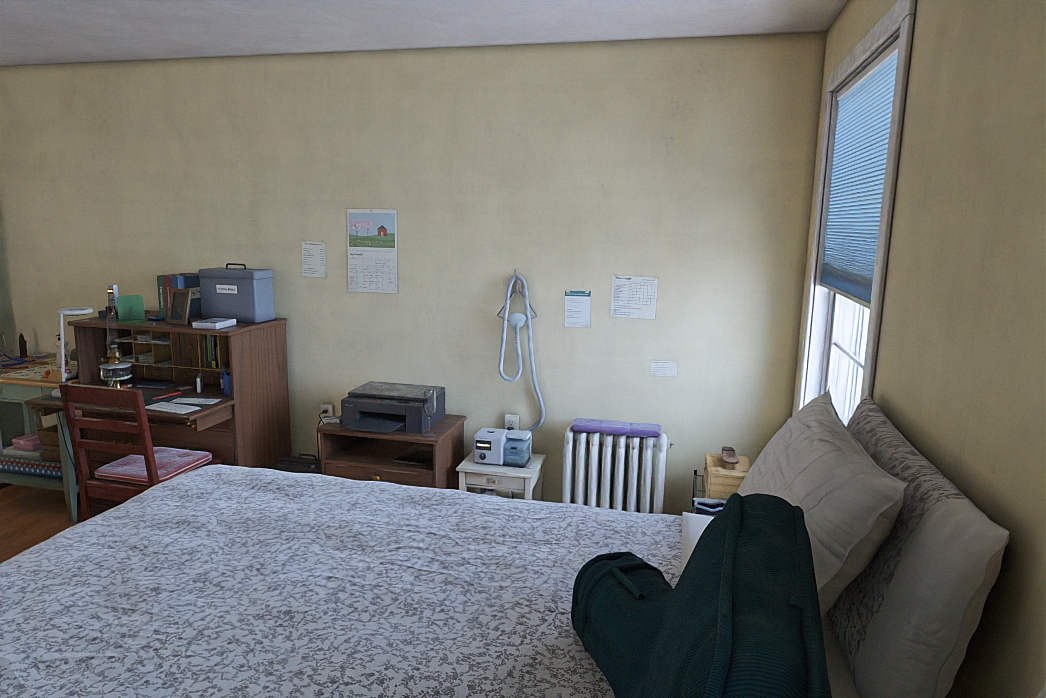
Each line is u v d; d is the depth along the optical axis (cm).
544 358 351.6
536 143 334.5
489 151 340.5
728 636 77.6
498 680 126.5
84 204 401.9
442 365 365.5
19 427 442.0
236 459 345.3
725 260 322.8
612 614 123.4
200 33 319.2
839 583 124.4
